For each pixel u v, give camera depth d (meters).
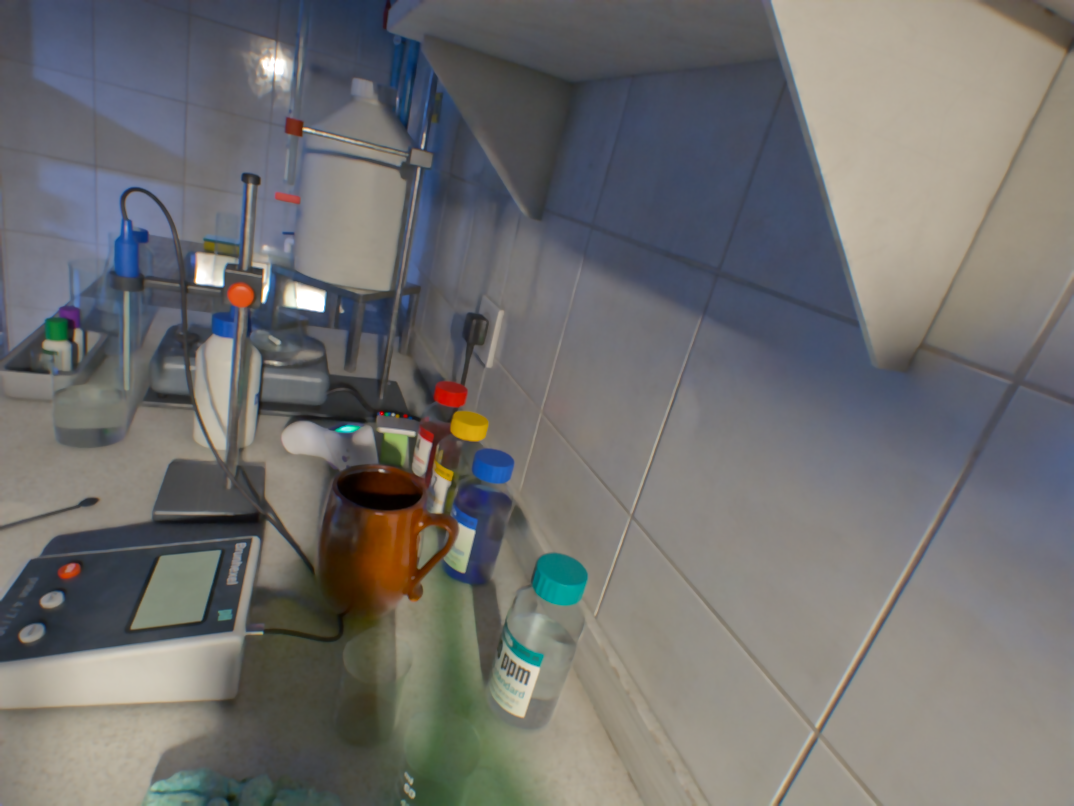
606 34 0.432
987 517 0.259
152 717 0.410
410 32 0.613
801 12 0.202
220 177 1.698
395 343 1.300
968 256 0.274
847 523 0.319
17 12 1.428
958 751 0.261
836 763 0.314
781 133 0.384
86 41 1.489
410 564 0.518
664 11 0.350
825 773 0.319
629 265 0.536
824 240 0.347
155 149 1.624
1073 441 0.233
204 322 1.144
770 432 0.372
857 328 0.323
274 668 0.469
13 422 0.694
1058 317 0.242
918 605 0.282
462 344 0.974
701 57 0.428
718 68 0.446
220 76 1.603
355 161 0.975
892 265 0.263
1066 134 0.243
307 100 1.688
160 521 0.593
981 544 0.260
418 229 1.346
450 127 1.157
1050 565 0.237
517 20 0.456
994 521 0.256
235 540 0.503
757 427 0.383
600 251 0.586
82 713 0.402
